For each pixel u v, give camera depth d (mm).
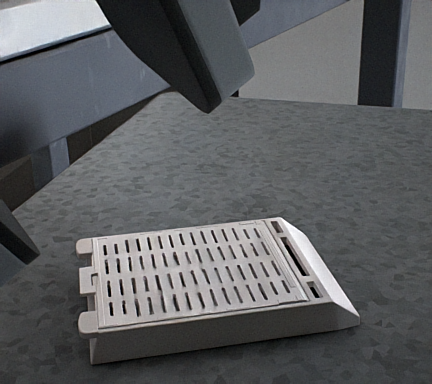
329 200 147
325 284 108
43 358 101
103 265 113
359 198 148
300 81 1185
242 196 150
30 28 211
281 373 97
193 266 112
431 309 110
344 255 126
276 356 100
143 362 99
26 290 117
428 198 147
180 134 186
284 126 190
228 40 72
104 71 250
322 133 185
